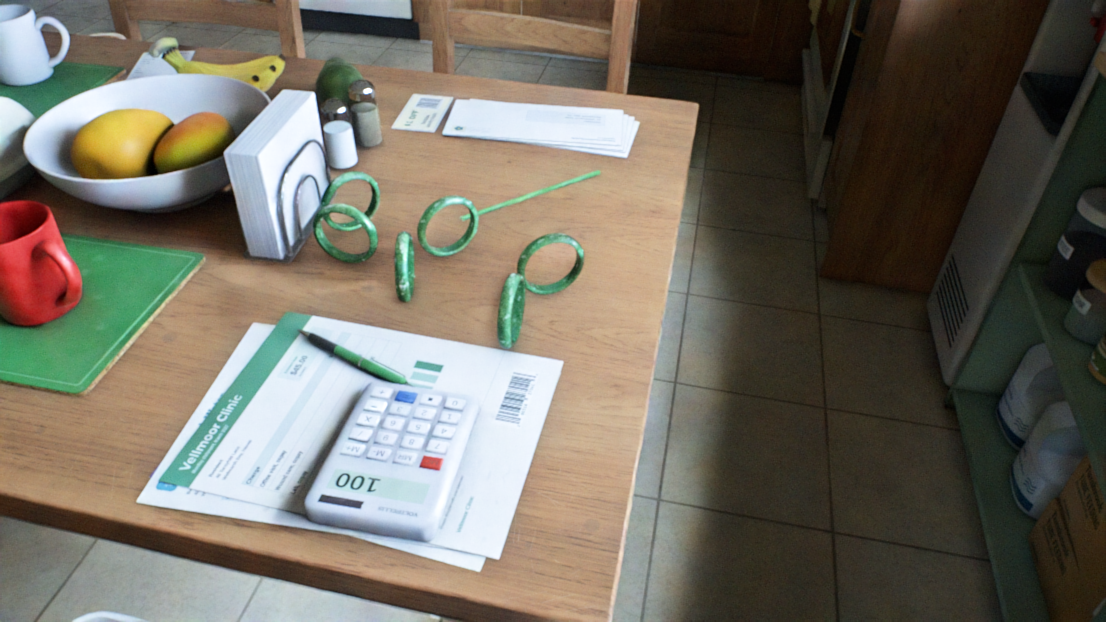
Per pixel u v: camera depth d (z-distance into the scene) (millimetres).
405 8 3153
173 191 845
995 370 1672
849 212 1984
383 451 631
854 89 2034
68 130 950
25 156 918
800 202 2406
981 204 1722
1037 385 1528
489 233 907
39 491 618
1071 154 1359
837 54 2124
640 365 747
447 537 594
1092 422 1186
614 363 748
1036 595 1339
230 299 805
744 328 1950
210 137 911
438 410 674
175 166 887
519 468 646
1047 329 1352
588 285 838
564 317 797
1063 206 1420
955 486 1592
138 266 833
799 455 1645
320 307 799
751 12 2884
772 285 2086
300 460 646
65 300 749
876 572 1437
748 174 2527
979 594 1406
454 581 570
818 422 1717
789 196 2431
